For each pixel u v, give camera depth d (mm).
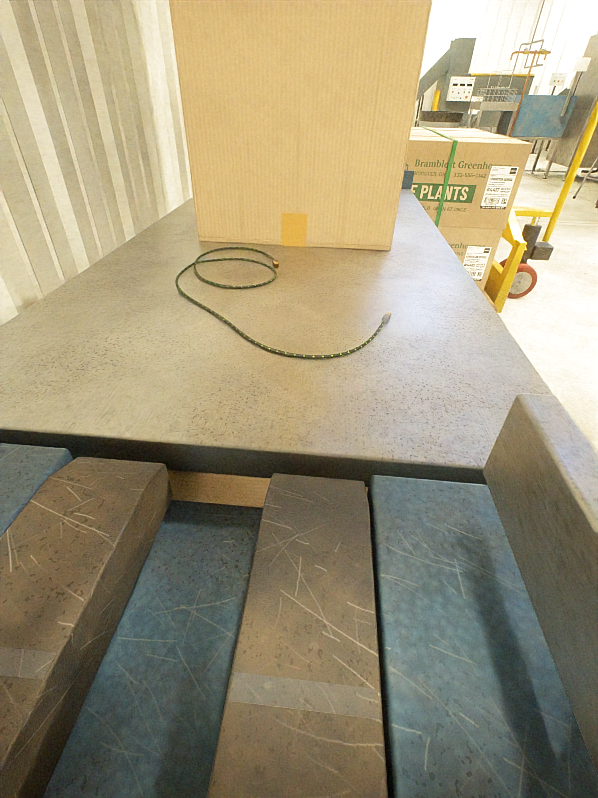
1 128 622
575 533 176
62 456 328
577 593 172
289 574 248
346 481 325
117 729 234
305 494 301
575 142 5064
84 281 614
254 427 359
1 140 623
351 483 322
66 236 786
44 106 681
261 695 198
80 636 229
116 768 221
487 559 263
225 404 384
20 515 277
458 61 7315
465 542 273
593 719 159
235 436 348
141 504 295
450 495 305
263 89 644
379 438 352
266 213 755
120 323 509
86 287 596
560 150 5387
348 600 236
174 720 238
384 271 687
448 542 272
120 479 307
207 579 306
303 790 173
